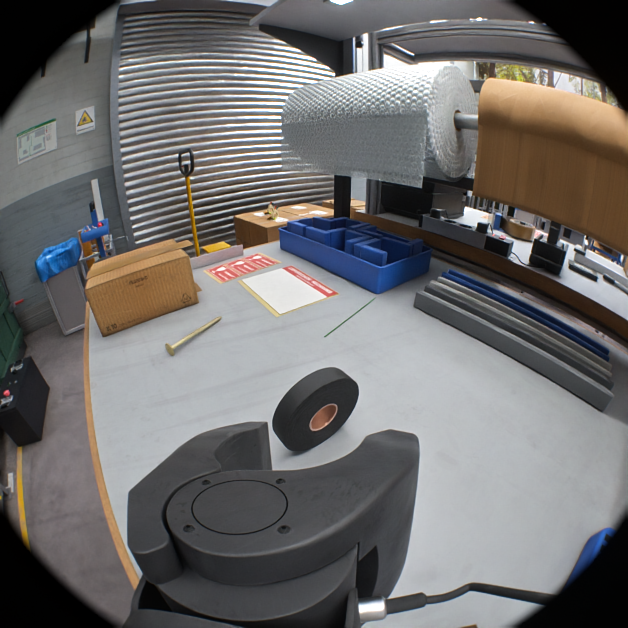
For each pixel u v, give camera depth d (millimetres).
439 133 363
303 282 603
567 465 213
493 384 343
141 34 1240
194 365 385
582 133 183
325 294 558
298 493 72
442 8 293
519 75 3672
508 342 383
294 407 229
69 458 942
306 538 52
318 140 522
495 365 375
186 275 494
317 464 263
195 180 2355
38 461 855
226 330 459
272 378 368
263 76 2192
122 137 1723
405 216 958
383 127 398
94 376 350
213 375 370
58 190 1594
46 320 1925
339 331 457
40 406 1102
